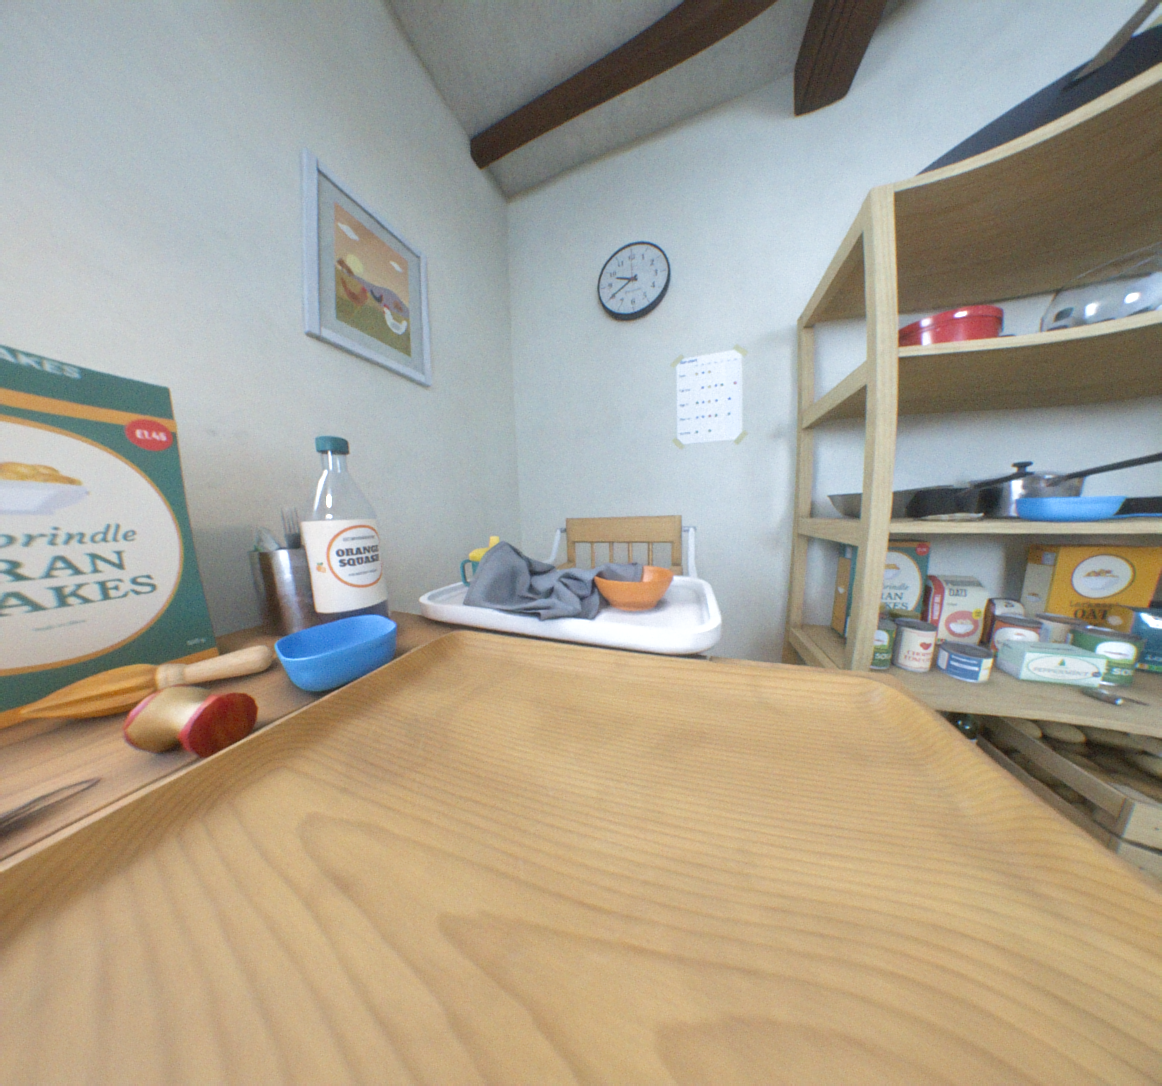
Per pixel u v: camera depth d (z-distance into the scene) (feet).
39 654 0.619
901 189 1.245
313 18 1.419
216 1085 0.193
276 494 1.510
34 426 0.612
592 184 2.999
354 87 1.621
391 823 0.412
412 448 2.368
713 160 2.537
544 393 3.620
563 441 3.622
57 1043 0.219
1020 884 0.279
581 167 3.006
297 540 1.442
